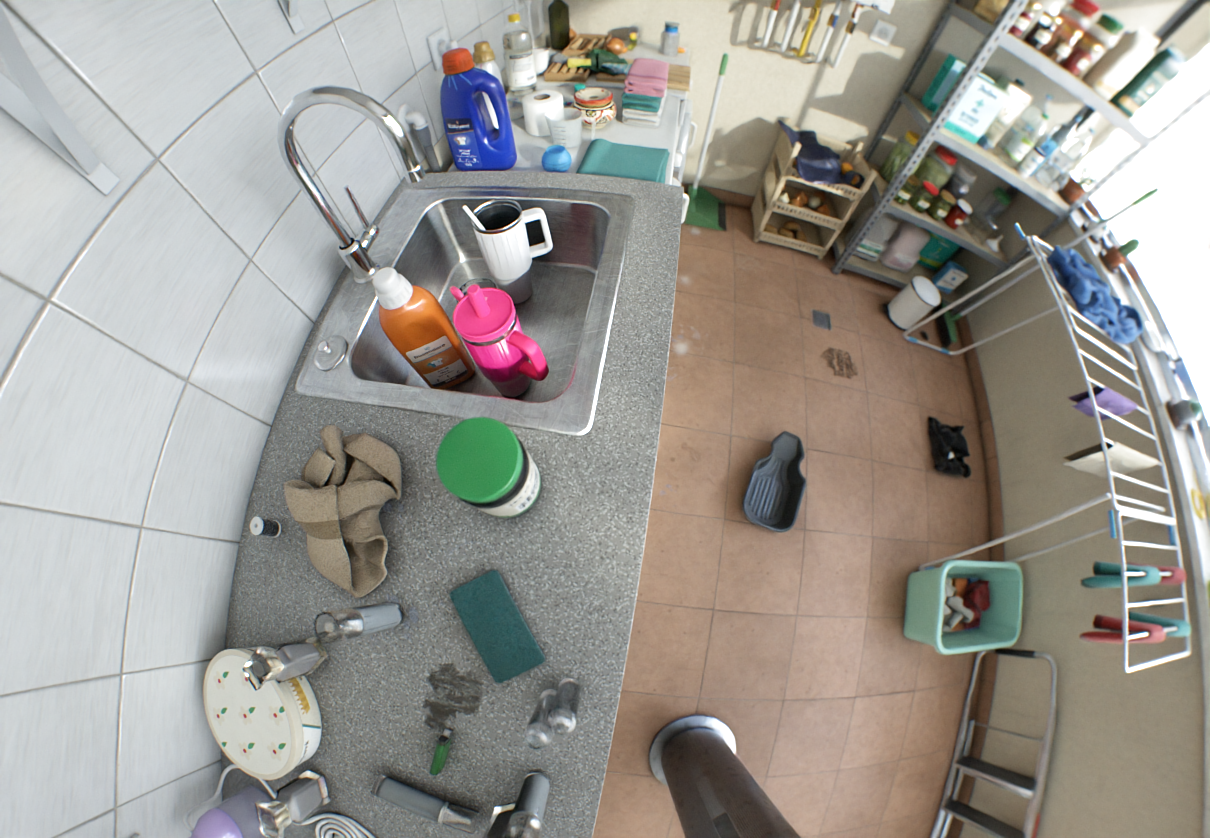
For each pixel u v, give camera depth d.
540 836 0.352
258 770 0.295
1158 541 0.537
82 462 0.197
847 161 1.400
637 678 1.209
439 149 0.778
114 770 0.174
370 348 0.591
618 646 0.437
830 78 1.048
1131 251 0.621
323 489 0.426
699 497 1.402
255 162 0.330
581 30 1.063
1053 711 0.711
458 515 0.479
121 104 0.138
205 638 0.364
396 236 0.622
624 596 0.455
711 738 1.029
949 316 1.591
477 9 0.631
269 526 0.438
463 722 0.400
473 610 0.435
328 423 0.512
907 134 1.083
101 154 0.142
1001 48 0.608
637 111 0.783
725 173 1.705
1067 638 0.796
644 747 1.131
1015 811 0.679
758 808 0.616
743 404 1.514
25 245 0.110
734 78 1.185
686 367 1.556
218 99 0.230
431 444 0.506
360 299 0.577
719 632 1.259
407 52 0.505
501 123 0.633
